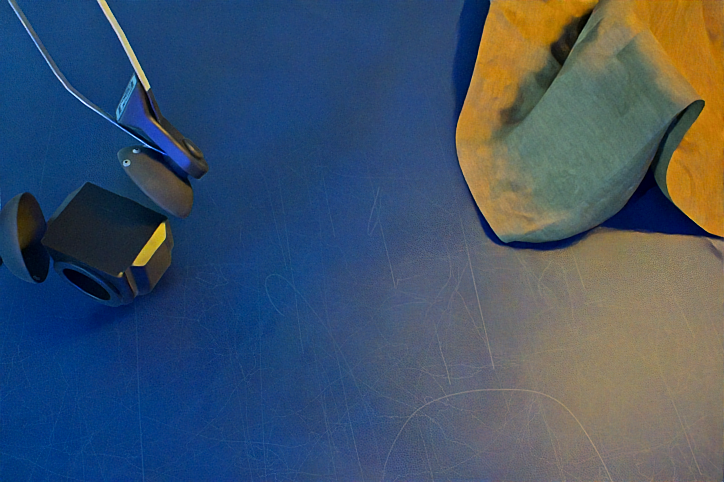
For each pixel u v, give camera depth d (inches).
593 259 14.66
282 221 14.13
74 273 12.09
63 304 12.61
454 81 16.90
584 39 14.64
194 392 12.10
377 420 12.27
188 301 12.95
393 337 13.12
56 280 12.83
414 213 14.67
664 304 14.33
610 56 13.79
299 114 15.68
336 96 16.12
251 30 16.88
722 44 18.86
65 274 11.90
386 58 17.00
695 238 15.35
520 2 17.27
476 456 12.18
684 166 15.41
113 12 16.60
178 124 15.06
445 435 12.30
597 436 12.67
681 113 13.18
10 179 13.82
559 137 14.51
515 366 13.15
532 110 15.11
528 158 15.04
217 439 11.75
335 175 14.92
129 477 11.26
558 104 14.53
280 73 16.27
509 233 14.41
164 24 16.58
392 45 17.28
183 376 12.22
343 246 14.01
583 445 12.55
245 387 12.27
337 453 11.89
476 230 14.64
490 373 13.01
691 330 14.11
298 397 12.30
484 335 13.39
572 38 17.69
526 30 17.07
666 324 14.10
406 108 16.21
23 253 12.21
